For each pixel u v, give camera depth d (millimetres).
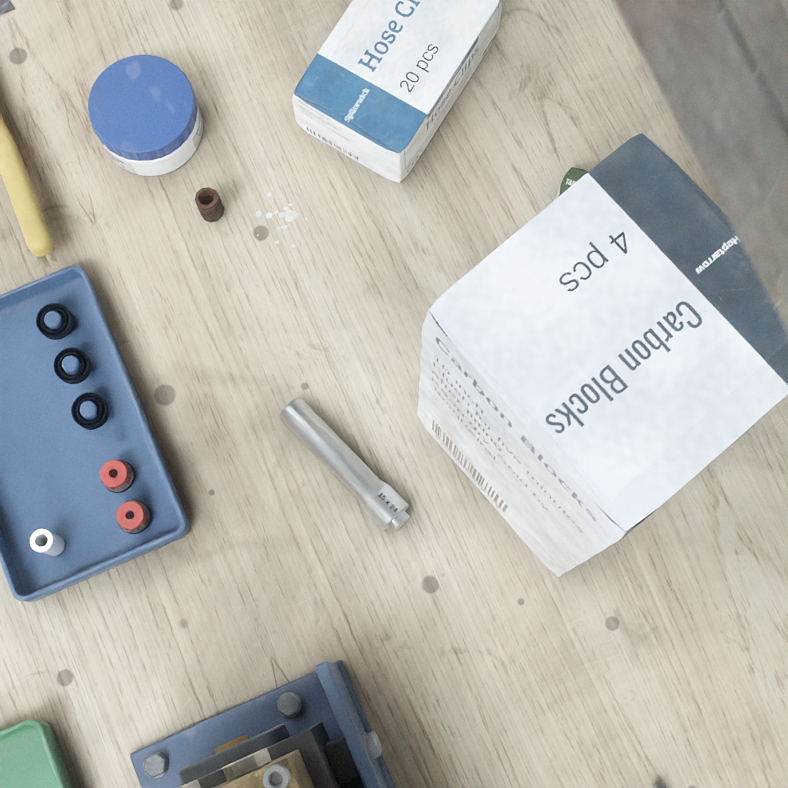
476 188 908
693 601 844
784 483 861
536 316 608
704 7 121
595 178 623
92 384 877
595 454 594
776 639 838
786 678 833
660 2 130
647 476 592
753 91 118
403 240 900
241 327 888
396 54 872
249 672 837
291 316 889
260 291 893
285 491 862
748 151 124
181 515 837
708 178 137
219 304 891
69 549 852
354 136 869
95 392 875
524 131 918
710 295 610
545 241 616
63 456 866
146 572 851
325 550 854
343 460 845
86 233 903
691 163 911
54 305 875
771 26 110
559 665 836
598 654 837
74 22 939
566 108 921
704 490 860
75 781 823
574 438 596
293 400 858
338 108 864
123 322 889
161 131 872
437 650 839
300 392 877
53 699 834
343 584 849
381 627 842
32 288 877
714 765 821
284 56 932
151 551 854
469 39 874
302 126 913
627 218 619
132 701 833
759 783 819
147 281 895
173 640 841
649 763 822
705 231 617
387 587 848
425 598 846
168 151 878
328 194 908
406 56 872
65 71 931
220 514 859
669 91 137
